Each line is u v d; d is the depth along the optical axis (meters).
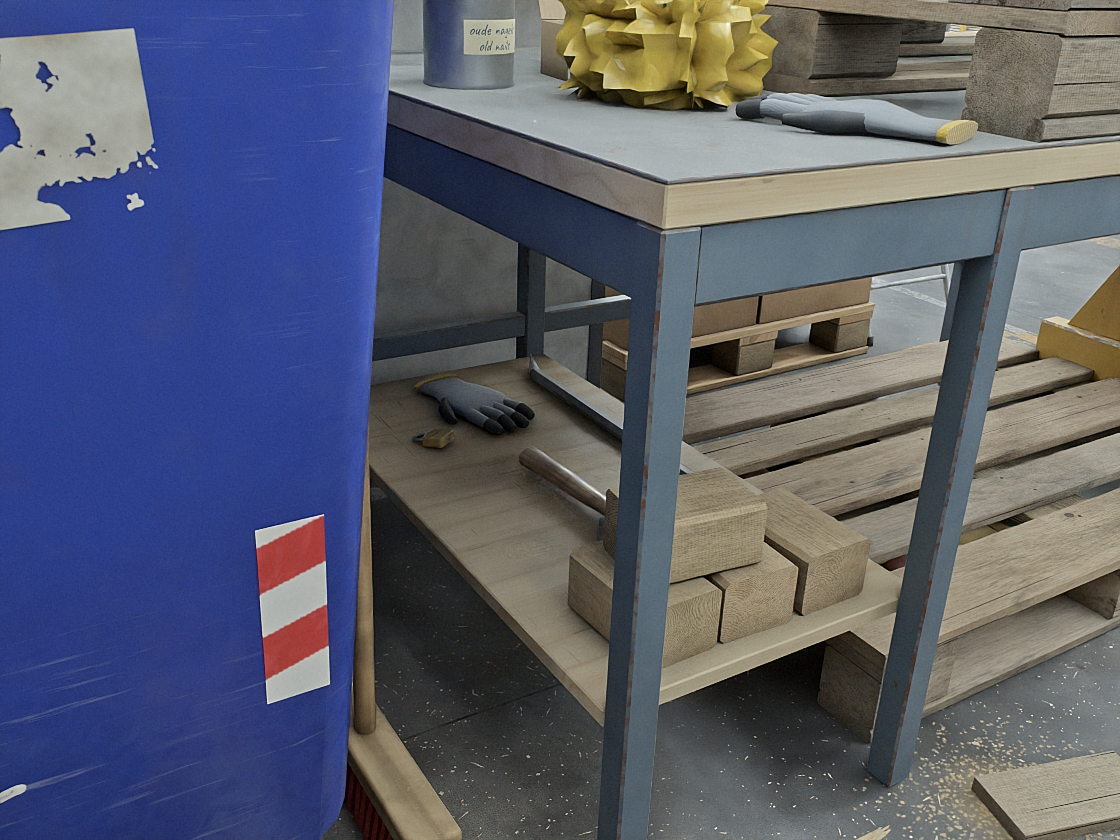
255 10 0.599
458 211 1.152
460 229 2.021
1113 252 3.895
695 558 1.135
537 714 1.455
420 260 2.000
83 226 0.601
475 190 1.109
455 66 1.253
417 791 1.175
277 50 0.615
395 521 1.920
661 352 0.881
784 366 2.657
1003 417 2.089
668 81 1.142
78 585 0.695
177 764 0.801
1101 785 1.338
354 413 0.767
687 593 1.127
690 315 0.883
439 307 2.058
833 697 1.467
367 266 0.725
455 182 1.145
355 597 0.869
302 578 0.786
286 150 0.643
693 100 1.135
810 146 0.983
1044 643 1.611
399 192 1.929
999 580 1.541
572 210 0.954
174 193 0.619
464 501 1.455
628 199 0.868
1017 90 1.060
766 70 1.291
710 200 0.849
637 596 0.975
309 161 0.653
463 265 2.053
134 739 0.771
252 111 0.622
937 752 1.414
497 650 1.583
